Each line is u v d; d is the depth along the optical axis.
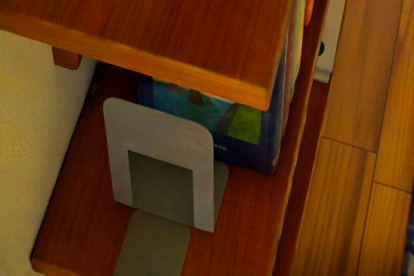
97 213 0.924
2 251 0.832
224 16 0.675
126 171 0.891
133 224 0.918
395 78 2.416
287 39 0.840
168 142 0.843
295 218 1.273
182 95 0.907
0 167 0.795
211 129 0.927
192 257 0.904
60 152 0.941
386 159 2.303
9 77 0.781
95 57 0.678
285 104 0.933
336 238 2.201
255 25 0.671
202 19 0.673
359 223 2.220
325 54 1.389
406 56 2.449
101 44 0.666
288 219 1.272
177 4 0.679
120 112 0.835
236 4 0.680
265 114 0.888
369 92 2.395
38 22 0.672
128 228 0.916
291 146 0.963
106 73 1.003
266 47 0.662
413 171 2.288
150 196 0.932
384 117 2.360
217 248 0.908
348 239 2.200
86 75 0.981
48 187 0.924
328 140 2.327
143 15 0.674
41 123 0.874
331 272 2.161
